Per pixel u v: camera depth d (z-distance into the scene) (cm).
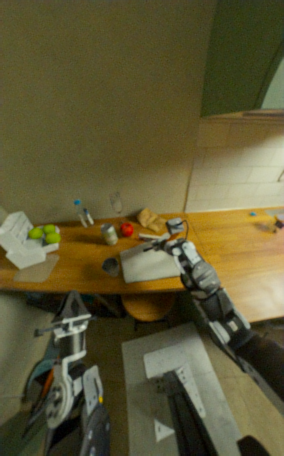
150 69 34.2
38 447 53.5
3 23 28.1
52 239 55.1
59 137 47.8
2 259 58.6
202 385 43.6
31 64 32.0
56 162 55.0
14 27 28.3
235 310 24.6
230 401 60.3
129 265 50.3
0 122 41.7
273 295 34.7
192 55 31.6
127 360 53.2
